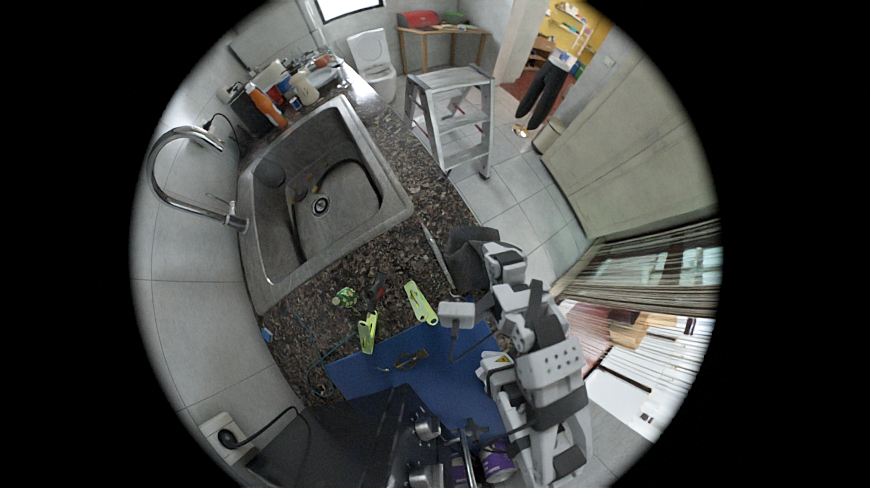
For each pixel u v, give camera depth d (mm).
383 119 342
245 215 326
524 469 52
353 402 236
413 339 282
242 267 311
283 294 295
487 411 257
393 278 298
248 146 367
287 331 289
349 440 128
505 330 137
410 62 1338
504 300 143
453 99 908
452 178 1278
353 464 83
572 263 1173
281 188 491
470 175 1279
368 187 501
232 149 324
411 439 141
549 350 94
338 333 288
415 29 709
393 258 302
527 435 85
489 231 302
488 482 129
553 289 1128
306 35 337
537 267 1182
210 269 200
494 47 875
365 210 492
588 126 599
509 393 146
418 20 639
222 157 271
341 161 505
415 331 284
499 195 1254
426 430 160
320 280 301
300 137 395
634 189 501
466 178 1276
